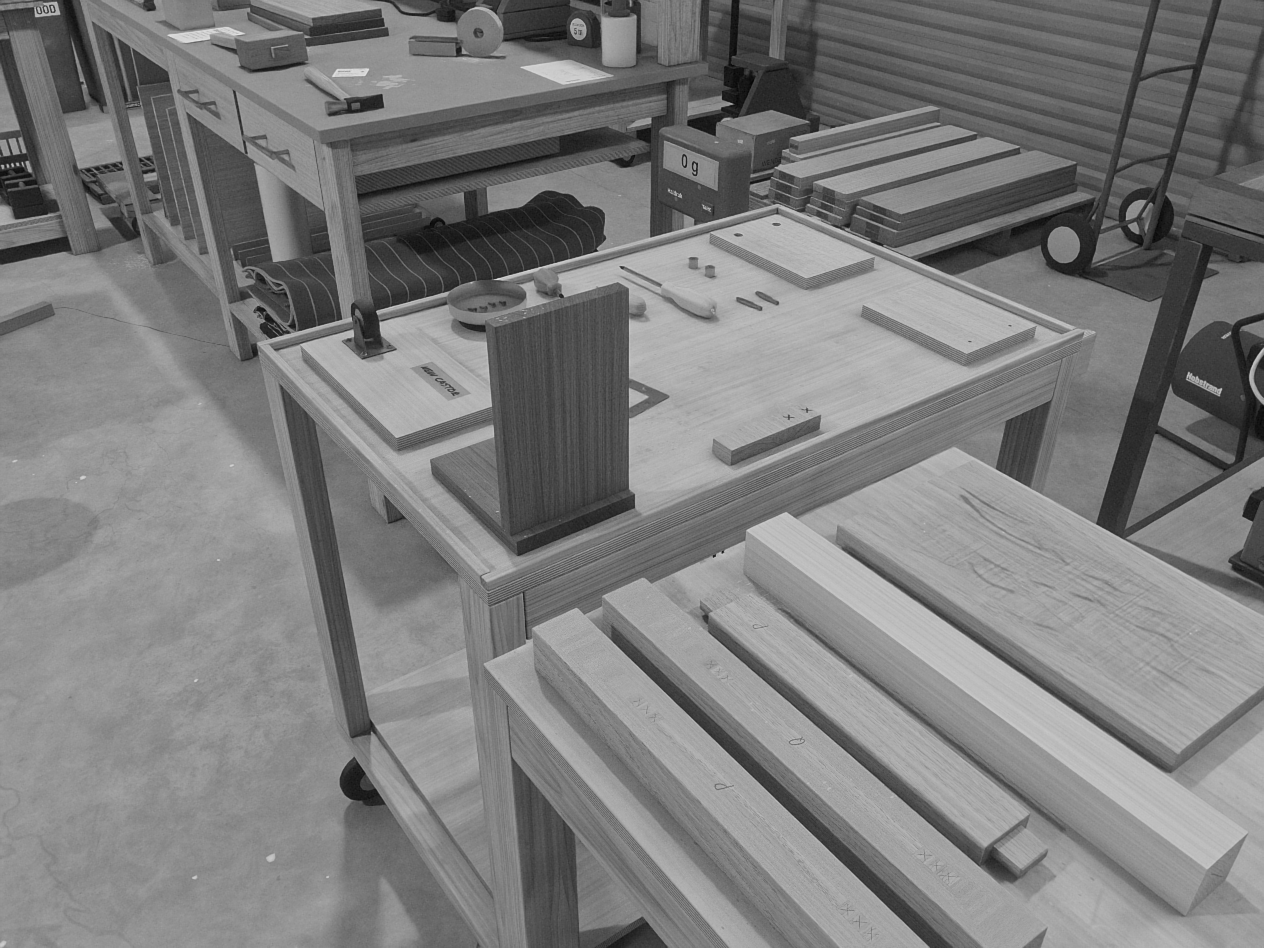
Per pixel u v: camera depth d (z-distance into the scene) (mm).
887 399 1304
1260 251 1654
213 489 2598
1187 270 1757
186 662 2104
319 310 2432
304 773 1876
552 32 2617
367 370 1324
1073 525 1054
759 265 1637
